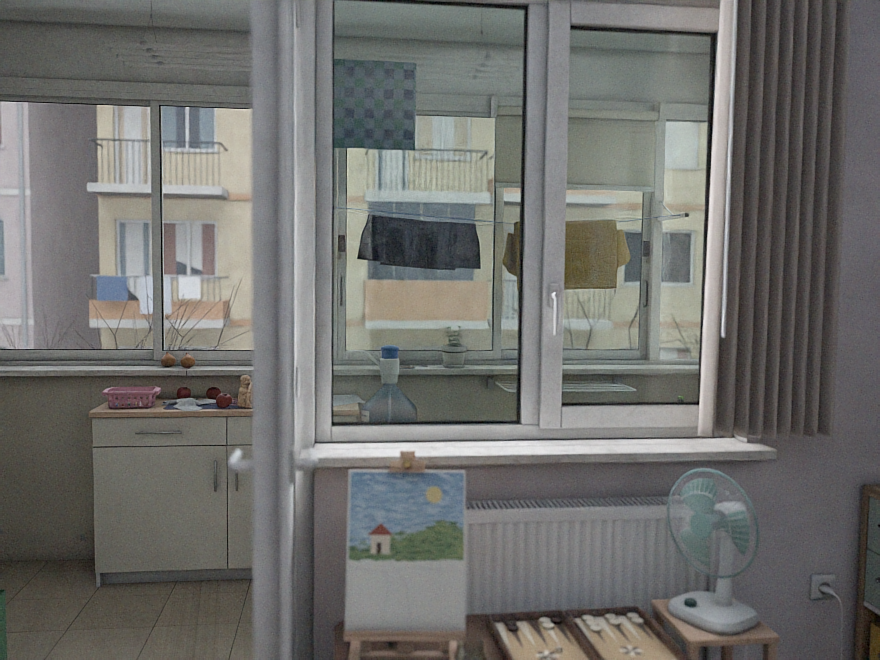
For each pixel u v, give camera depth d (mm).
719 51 2363
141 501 3664
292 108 2289
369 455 2359
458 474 2112
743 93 2347
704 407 2431
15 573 3843
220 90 4023
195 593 3634
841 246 2599
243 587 3707
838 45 2397
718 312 2383
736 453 2483
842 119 2390
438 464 2369
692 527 2246
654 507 2452
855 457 2659
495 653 2092
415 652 2057
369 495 2098
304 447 2472
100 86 3952
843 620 2697
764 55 2388
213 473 3694
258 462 1563
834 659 2703
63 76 3950
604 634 2196
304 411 2464
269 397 1558
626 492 2569
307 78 2394
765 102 2385
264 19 1506
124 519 3660
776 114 2402
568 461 2418
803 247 2418
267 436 1563
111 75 3977
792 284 2404
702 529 2219
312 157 2413
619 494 2567
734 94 2389
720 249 2370
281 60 1491
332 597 2476
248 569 3806
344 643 2138
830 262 2443
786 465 2631
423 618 2048
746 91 2337
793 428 2466
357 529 2082
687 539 2267
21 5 3681
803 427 2487
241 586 3719
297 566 2496
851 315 2621
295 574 2407
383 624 2044
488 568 2402
